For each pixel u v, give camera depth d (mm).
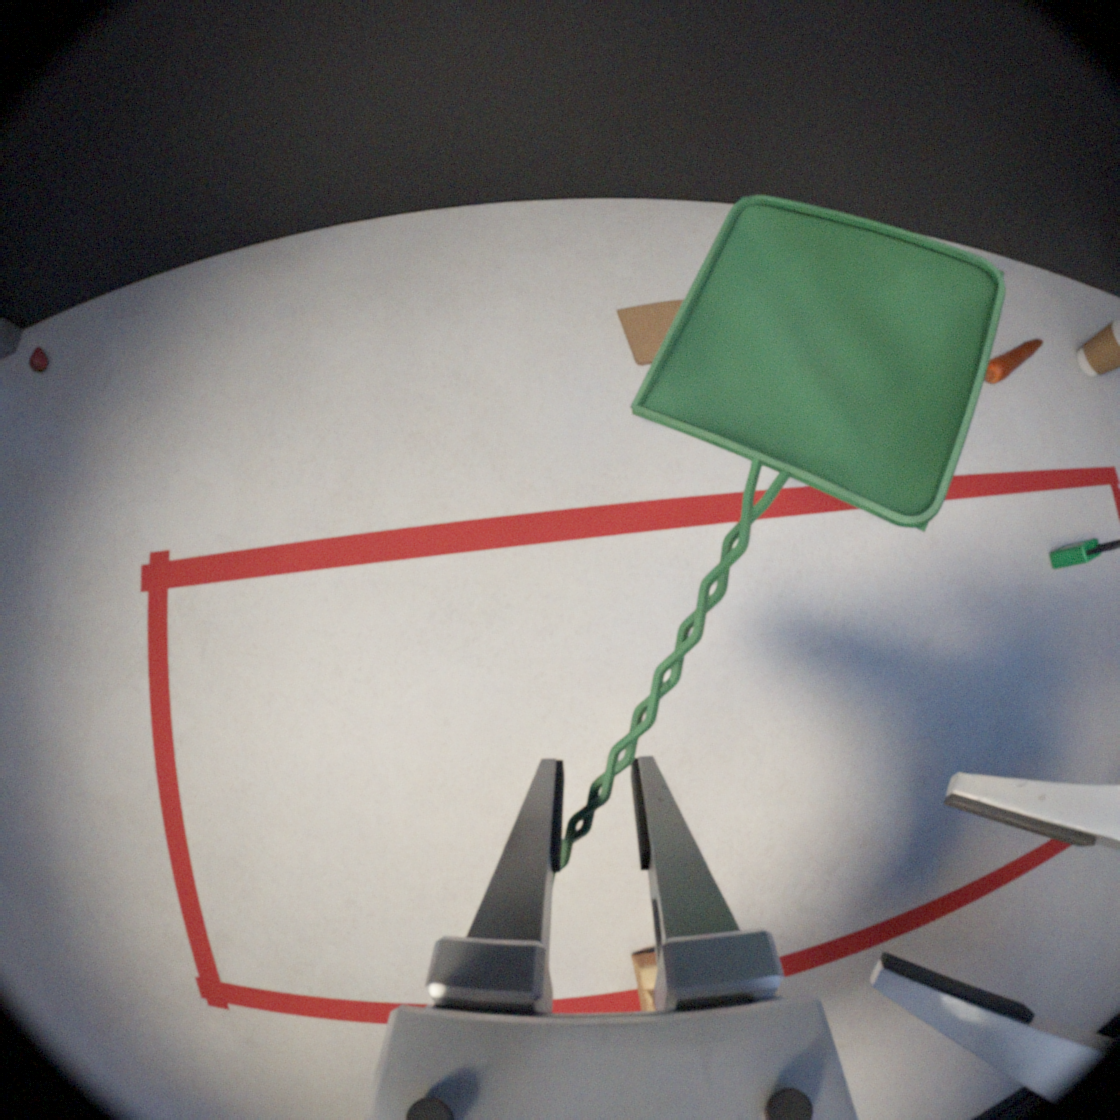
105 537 343
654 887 89
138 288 392
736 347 136
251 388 375
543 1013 61
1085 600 388
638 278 415
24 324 371
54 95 170
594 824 329
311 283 398
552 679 347
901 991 59
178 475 357
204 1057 256
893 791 343
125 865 290
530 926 76
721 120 340
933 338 107
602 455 380
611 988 304
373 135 322
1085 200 343
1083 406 439
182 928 285
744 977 61
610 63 284
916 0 194
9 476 344
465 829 323
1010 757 353
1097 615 386
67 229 290
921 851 334
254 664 335
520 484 372
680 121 343
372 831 318
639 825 104
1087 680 372
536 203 428
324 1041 276
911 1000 57
